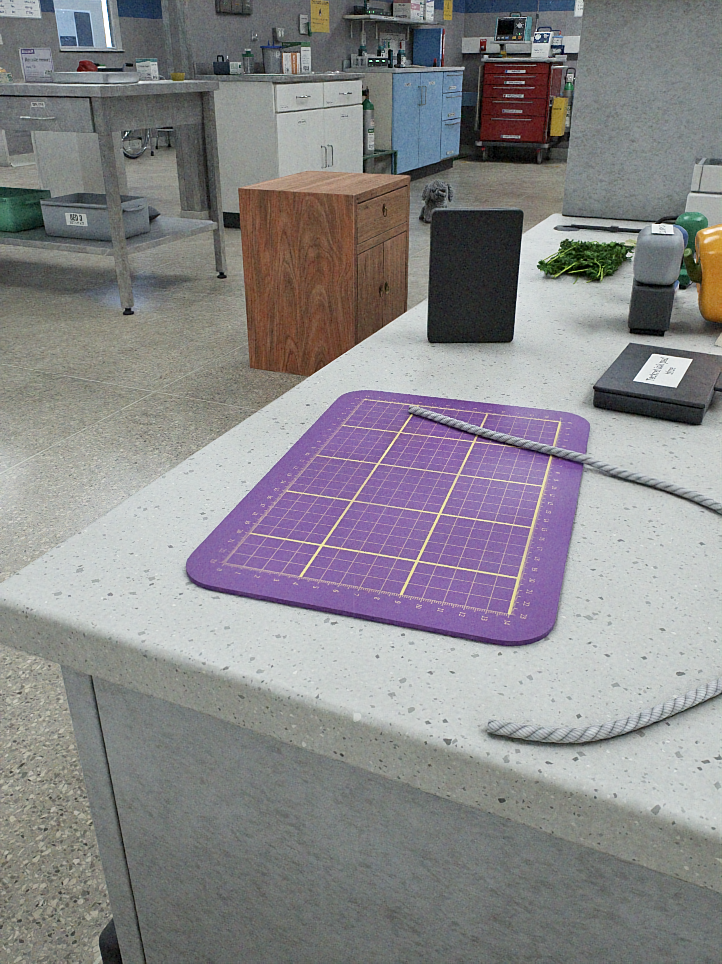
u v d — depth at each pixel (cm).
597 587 39.3
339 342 271.3
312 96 518.1
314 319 271.4
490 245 69.4
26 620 38.2
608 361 68.7
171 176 765.7
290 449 52.7
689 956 32.3
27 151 855.4
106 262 441.2
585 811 28.8
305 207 256.2
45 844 114.0
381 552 41.6
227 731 38.6
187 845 44.0
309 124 521.2
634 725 30.6
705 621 36.9
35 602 38.3
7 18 804.1
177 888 46.3
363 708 32.0
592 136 125.5
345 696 32.6
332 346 272.9
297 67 515.6
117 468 218.8
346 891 39.8
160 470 217.7
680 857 27.9
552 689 33.0
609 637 35.9
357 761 32.7
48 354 303.5
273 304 275.1
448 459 51.3
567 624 36.8
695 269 76.1
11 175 774.4
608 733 30.3
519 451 52.3
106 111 315.8
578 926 34.2
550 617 36.8
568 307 83.7
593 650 35.1
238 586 39.0
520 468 50.2
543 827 30.0
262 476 49.9
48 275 414.8
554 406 59.8
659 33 116.5
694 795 28.2
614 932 33.5
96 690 41.6
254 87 483.5
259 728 34.4
